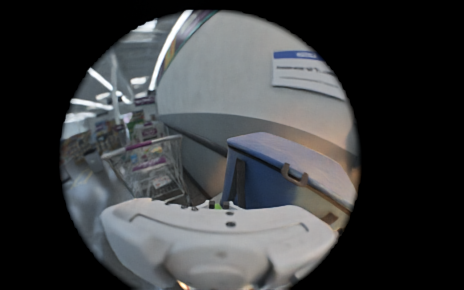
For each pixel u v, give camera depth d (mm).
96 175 1516
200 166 1202
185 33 477
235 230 53
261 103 383
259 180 184
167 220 60
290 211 65
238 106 500
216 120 700
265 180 172
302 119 254
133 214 55
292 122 296
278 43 145
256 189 197
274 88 296
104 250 338
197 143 1077
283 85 250
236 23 174
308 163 132
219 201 387
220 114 643
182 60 763
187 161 1579
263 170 170
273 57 206
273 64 228
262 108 390
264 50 216
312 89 160
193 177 1583
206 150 961
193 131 1069
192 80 760
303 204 107
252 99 412
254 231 50
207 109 740
